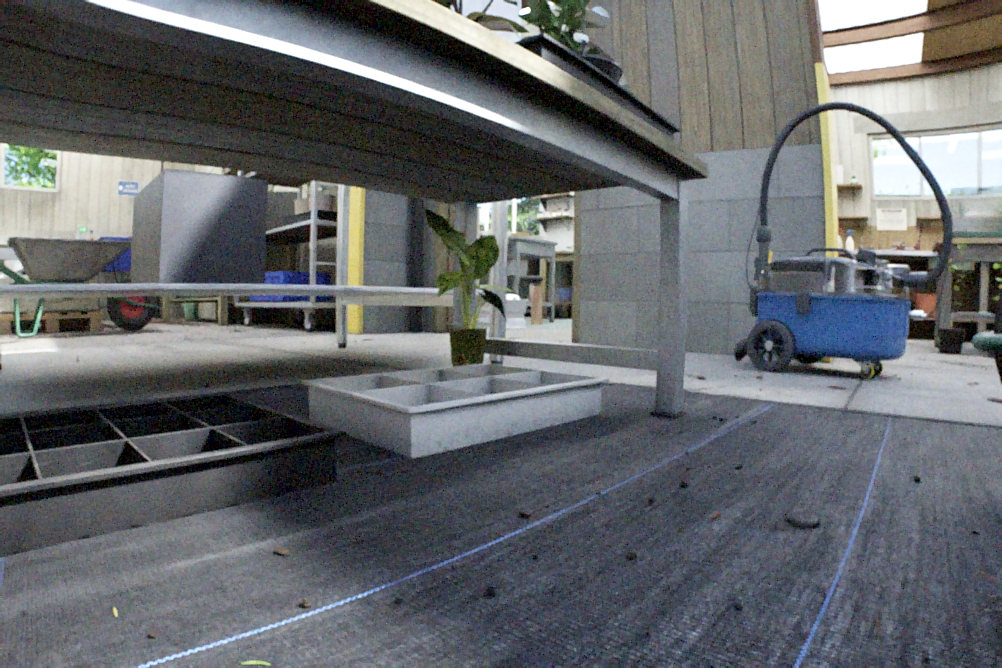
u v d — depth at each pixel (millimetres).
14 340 2425
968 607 273
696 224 2303
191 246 1158
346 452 682
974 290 4347
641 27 2374
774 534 424
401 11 392
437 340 2804
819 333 1496
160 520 415
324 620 301
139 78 454
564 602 334
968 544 357
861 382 1387
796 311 1553
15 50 368
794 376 1522
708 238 2271
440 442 699
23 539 322
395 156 849
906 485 514
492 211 1619
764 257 1793
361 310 3211
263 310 5146
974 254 2693
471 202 1247
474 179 1021
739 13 2041
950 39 4011
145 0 272
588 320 2714
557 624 308
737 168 2151
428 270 3478
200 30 304
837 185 5177
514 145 786
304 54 368
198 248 1172
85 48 377
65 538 347
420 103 481
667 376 937
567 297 7459
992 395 1120
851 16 3999
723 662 257
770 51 1979
